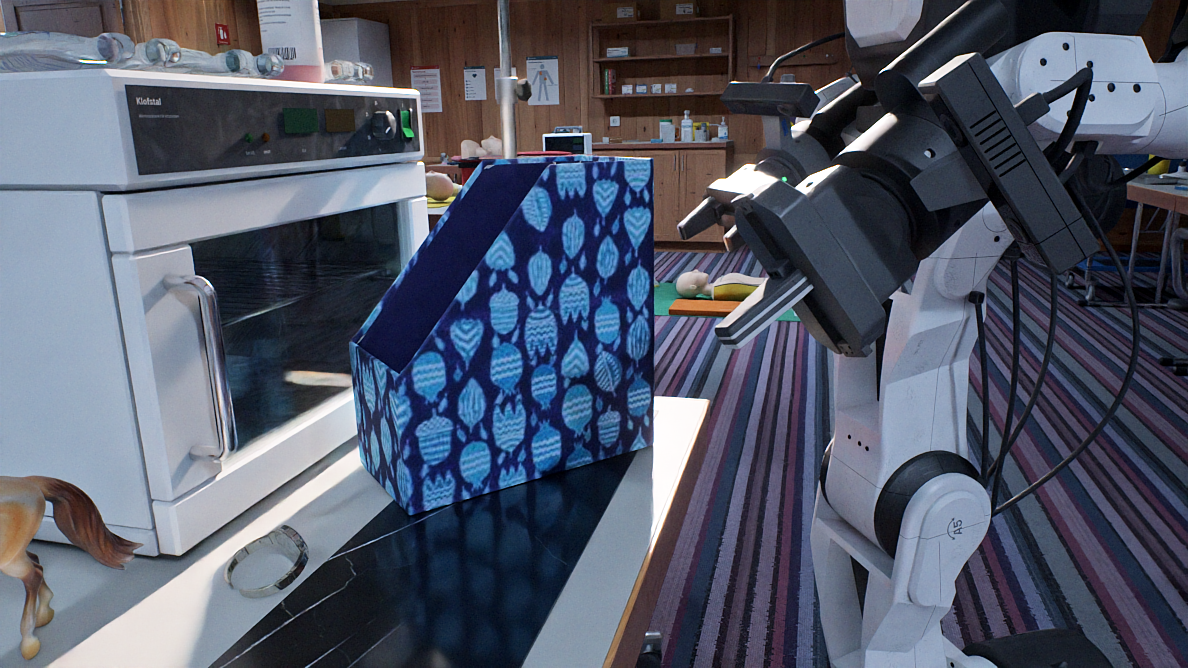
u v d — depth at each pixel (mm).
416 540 667
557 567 622
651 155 6526
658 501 731
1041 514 2209
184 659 527
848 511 975
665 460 819
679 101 6947
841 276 481
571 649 529
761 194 483
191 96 612
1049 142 520
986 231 827
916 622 939
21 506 509
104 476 626
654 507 720
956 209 492
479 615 563
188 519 632
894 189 491
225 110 648
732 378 3419
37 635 556
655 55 6909
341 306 1040
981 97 406
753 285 4691
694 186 6492
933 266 830
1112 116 505
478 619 559
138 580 621
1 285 607
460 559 636
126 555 585
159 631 557
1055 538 2083
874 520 919
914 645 973
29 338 612
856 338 490
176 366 613
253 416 869
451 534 675
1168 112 554
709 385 3336
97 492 632
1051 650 1104
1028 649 1106
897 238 493
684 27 6792
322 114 775
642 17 6863
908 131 496
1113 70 507
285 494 761
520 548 651
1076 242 419
